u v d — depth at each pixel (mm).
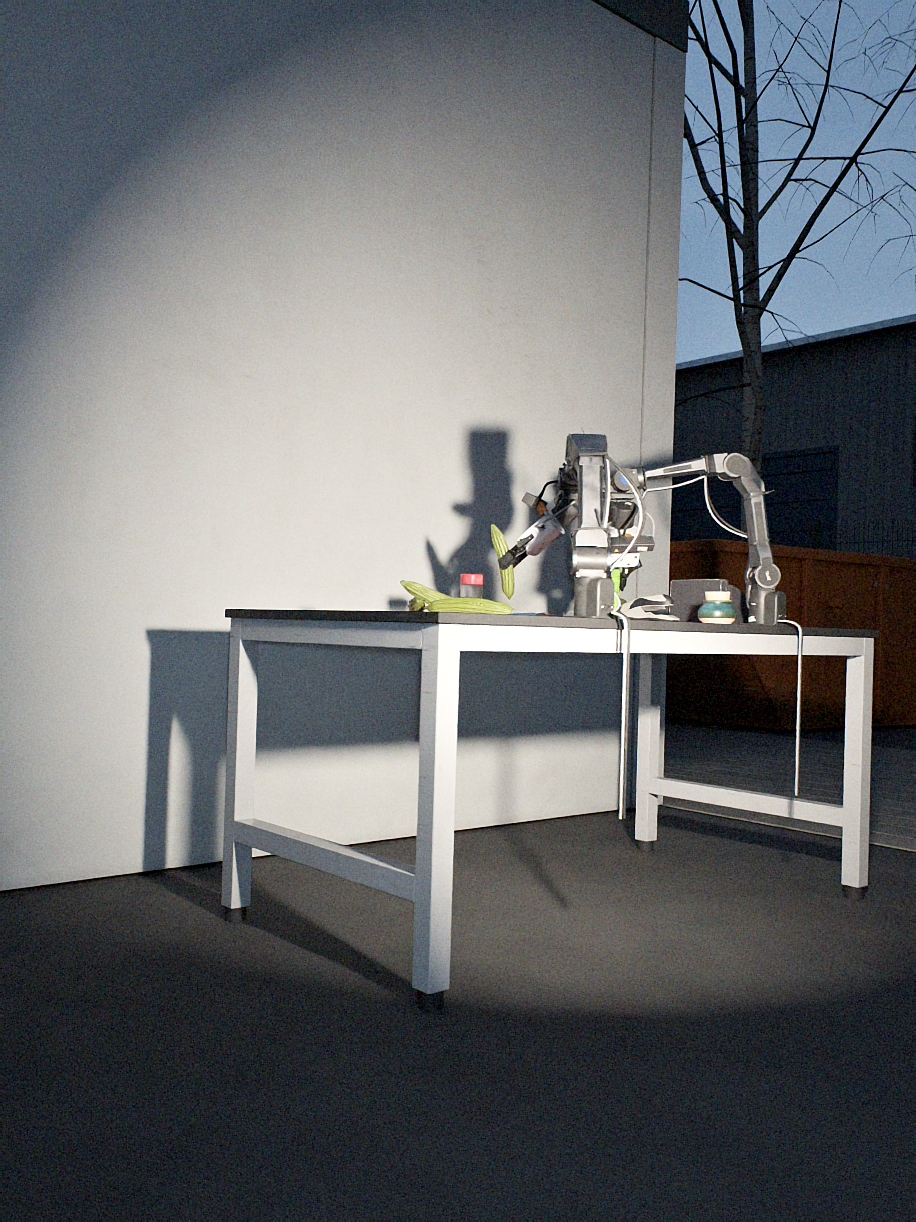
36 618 2772
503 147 3788
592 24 4068
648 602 2504
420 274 3559
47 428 2783
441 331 3621
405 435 3529
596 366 4116
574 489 2710
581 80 4035
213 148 3073
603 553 2307
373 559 3454
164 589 2995
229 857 2544
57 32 2790
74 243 2822
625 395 4226
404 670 3542
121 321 2906
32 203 2753
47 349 2781
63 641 2817
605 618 2289
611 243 4158
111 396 2890
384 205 3461
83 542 2847
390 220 3477
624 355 4218
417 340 3555
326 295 3324
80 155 2830
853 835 2959
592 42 4069
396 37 3482
